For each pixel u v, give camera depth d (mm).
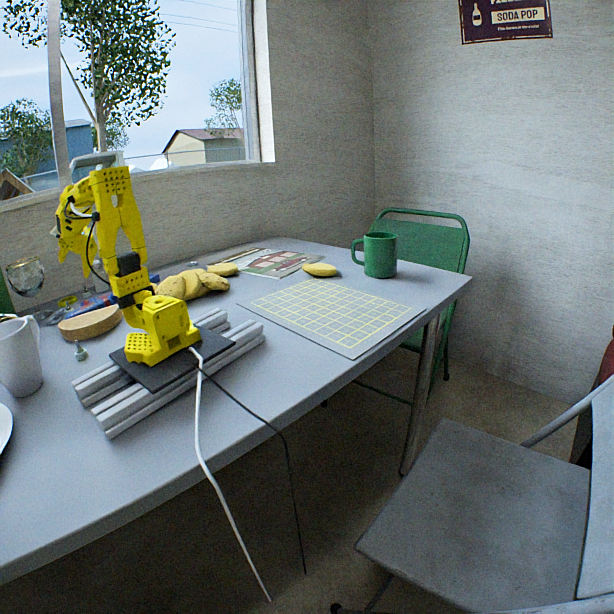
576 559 323
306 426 1278
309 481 1025
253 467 1088
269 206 1227
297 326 533
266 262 884
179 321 392
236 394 382
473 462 563
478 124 1149
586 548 230
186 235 1022
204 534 831
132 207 386
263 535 836
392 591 647
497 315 1379
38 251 703
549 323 1194
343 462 1094
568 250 1050
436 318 749
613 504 242
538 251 1149
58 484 240
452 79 1143
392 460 1082
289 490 993
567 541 358
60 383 397
